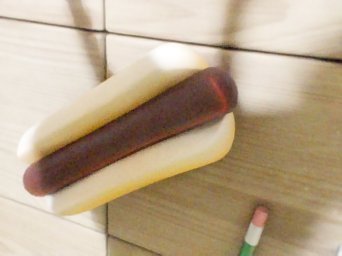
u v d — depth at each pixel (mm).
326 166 189
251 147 203
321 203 197
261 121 196
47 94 258
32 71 257
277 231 213
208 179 222
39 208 303
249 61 189
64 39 236
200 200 230
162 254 259
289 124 190
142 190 248
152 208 249
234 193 218
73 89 247
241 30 186
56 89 253
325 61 176
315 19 170
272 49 183
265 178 206
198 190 228
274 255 219
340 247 197
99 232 283
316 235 204
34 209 307
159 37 208
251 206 215
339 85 175
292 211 205
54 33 238
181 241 247
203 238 238
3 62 267
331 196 193
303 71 179
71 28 235
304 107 184
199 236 239
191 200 233
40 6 236
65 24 233
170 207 242
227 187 218
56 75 249
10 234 330
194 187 229
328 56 173
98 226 278
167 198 241
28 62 256
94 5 219
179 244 249
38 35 245
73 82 245
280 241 214
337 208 194
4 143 295
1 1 249
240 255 222
